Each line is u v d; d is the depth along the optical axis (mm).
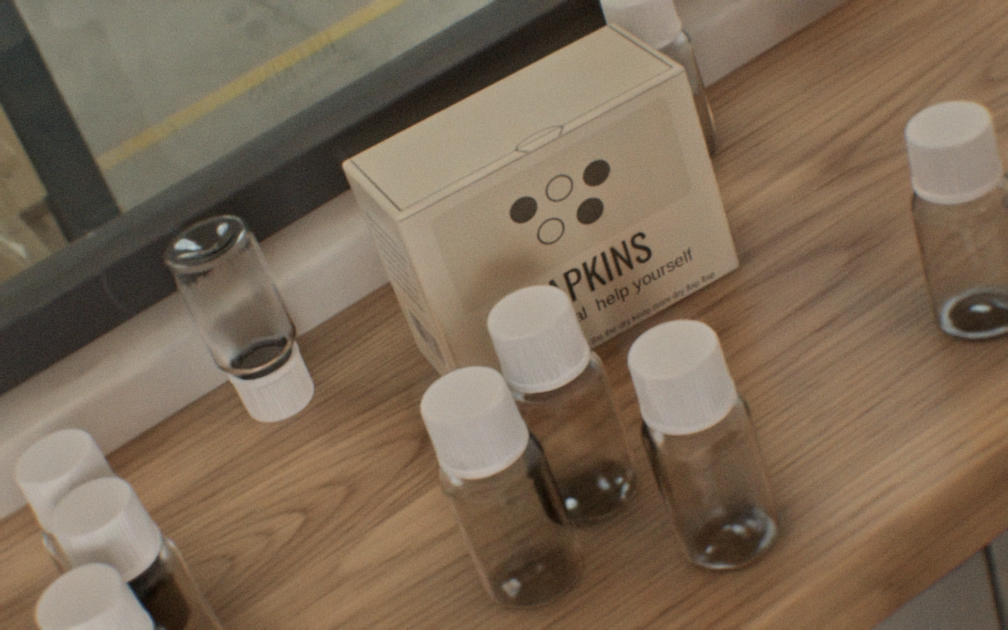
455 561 697
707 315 769
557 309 651
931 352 709
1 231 2746
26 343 821
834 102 867
